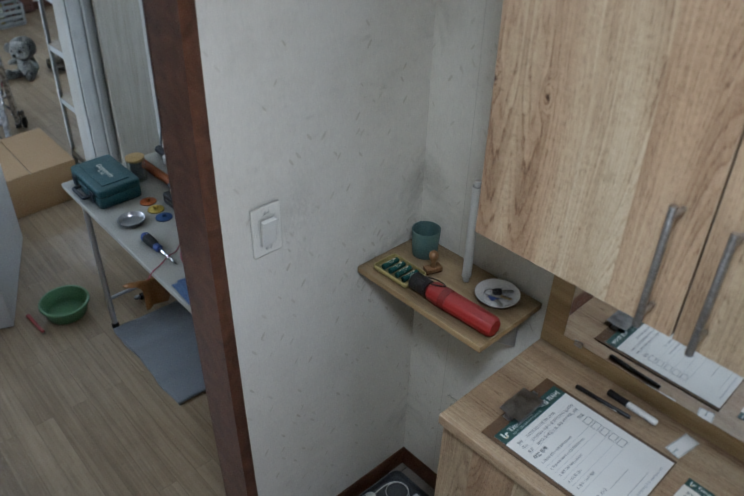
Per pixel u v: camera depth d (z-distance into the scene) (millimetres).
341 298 1721
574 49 895
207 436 2459
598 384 1481
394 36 1441
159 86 1230
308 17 1264
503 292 1594
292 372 1717
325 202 1523
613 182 929
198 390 2631
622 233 950
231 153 1282
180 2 1065
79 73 3391
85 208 2406
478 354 1842
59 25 3376
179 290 2011
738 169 788
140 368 2738
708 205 835
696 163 826
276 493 1918
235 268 1422
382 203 1666
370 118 1503
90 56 3377
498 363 1794
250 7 1168
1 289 2817
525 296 1610
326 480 2082
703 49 765
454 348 1913
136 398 2601
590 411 1410
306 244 1541
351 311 1776
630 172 903
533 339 1659
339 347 1811
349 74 1401
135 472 2313
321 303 1674
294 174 1420
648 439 1351
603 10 841
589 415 1401
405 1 1417
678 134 830
